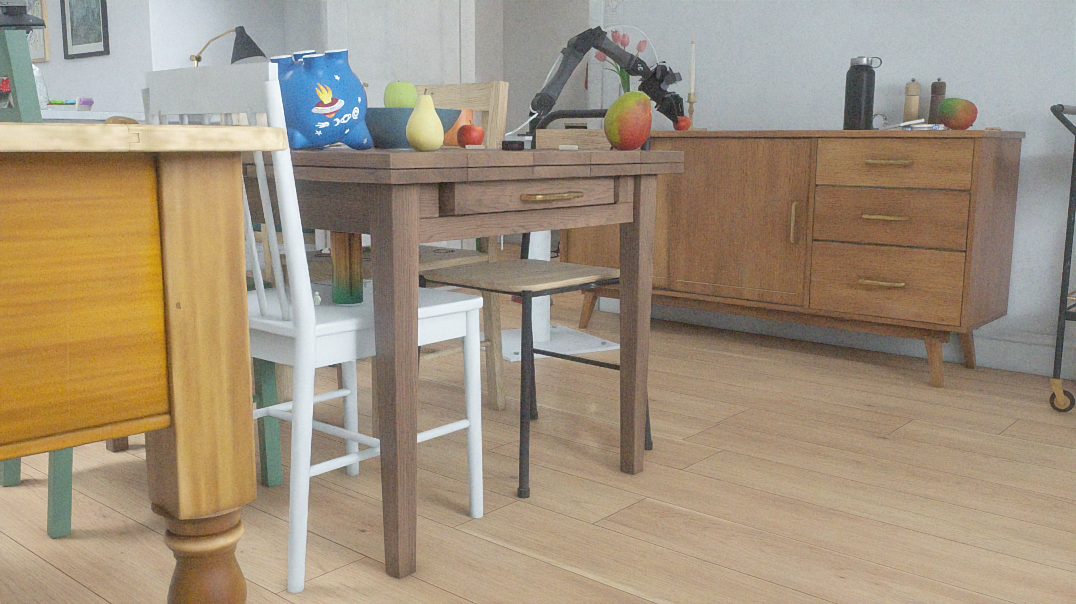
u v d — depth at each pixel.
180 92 1.642
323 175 1.617
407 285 1.619
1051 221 3.153
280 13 5.657
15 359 0.692
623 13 4.135
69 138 0.638
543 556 1.789
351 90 1.751
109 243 0.728
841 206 3.142
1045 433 2.568
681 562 1.767
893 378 3.158
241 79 1.540
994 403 2.862
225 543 0.817
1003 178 3.058
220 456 0.803
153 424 0.768
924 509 2.030
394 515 1.676
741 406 2.812
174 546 0.809
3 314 0.683
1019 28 3.147
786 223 3.281
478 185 1.716
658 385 3.049
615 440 2.485
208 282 0.778
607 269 2.329
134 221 0.739
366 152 1.565
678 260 3.578
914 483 2.185
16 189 0.680
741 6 3.776
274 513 1.987
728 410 2.770
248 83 1.532
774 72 3.719
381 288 1.618
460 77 4.865
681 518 1.974
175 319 0.763
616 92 4.206
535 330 3.616
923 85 3.365
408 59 4.532
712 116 3.915
